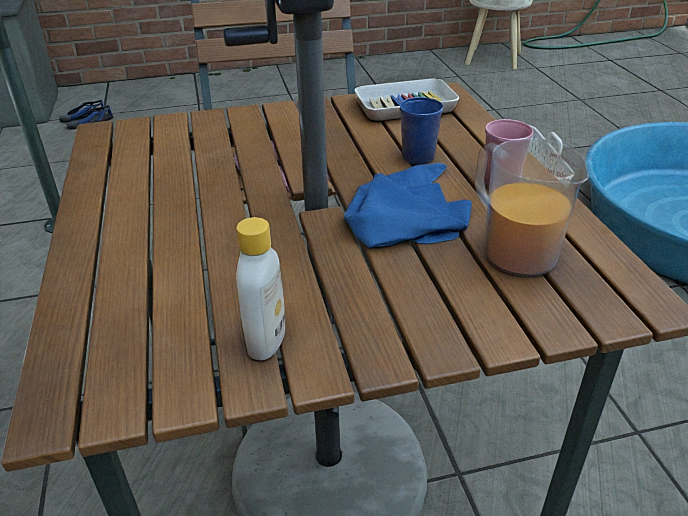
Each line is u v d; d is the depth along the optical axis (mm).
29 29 2861
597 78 3332
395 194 961
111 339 746
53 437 634
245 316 673
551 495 1051
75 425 654
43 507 1376
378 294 806
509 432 1517
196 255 879
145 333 755
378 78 3371
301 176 1053
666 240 1876
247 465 1383
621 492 1382
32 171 2604
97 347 736
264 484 1341
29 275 2043
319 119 898
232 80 3384
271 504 1304
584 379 893
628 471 1424
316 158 932
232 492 1374
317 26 823
